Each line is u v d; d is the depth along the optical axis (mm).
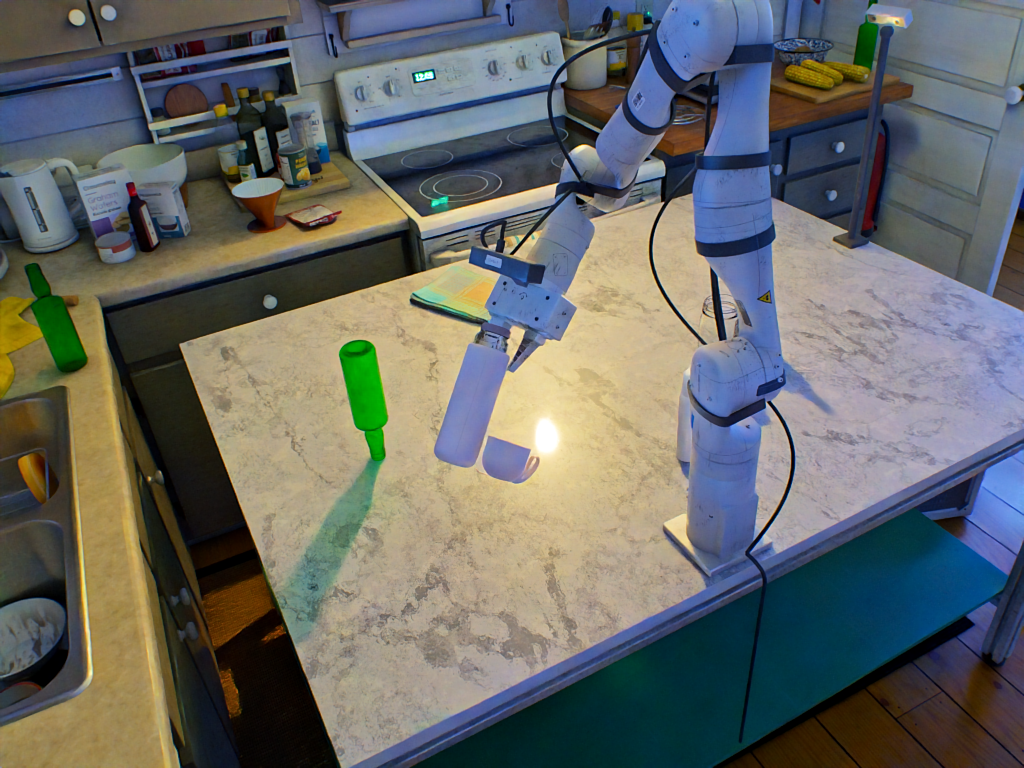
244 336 1848
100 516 1327
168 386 2177
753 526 1207
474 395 1143
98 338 1798
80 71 2298
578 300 1881
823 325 1728
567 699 1766
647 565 1225
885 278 1872
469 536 1298
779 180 2729
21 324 1868
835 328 1716
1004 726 1898
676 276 1943
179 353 2167
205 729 1470
